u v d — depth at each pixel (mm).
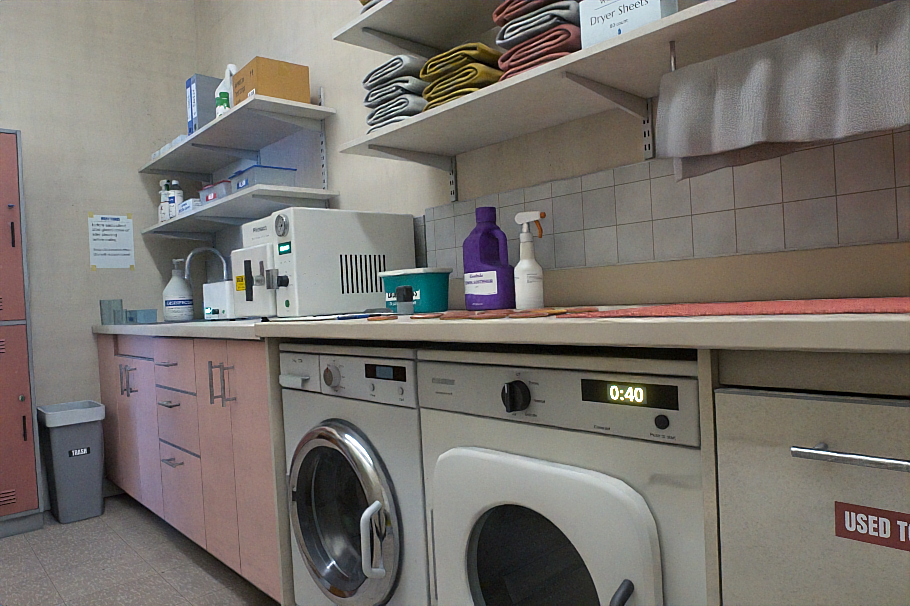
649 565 853
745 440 757
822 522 695
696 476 832
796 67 967
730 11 1019
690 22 1056
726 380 791
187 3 3558
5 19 2957
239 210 2734
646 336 818
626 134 1543
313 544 1577
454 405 1177
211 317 2671
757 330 711
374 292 1993
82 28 3187
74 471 2834
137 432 2730
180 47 3527
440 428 1220
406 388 1296
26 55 3016
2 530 2657
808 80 952
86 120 3194
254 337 1741
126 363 2805
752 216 1318
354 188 2438
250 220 2990
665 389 853
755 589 754
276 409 1716
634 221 1528
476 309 1717
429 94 1641
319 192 2426
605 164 1592
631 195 1531
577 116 1606
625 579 873
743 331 723
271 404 1707
